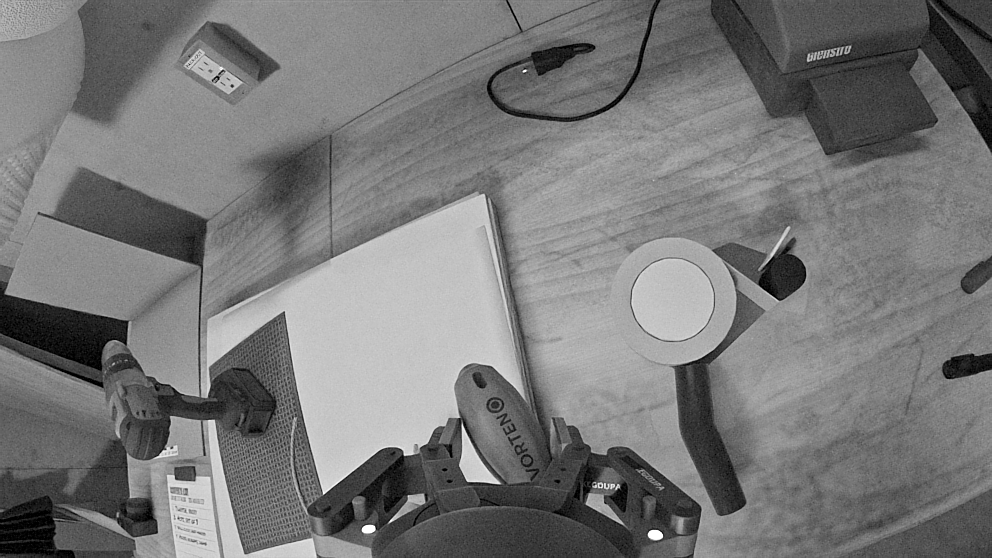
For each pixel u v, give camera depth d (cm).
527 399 40.2
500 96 53.6
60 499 104.5
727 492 29.7
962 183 29.1
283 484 48.4
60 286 59.9
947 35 35.8
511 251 47.3
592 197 45.2
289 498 47.5
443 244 47.4
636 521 12.4
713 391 35.9
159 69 42.1
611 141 45.9
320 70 53.4
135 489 71.2
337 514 11.6
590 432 39.4
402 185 56.1
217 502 53.5
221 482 54.0
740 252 37.6
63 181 50.4
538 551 7.1
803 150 37.3
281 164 69.9
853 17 26.4
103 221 64.7
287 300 55.7
